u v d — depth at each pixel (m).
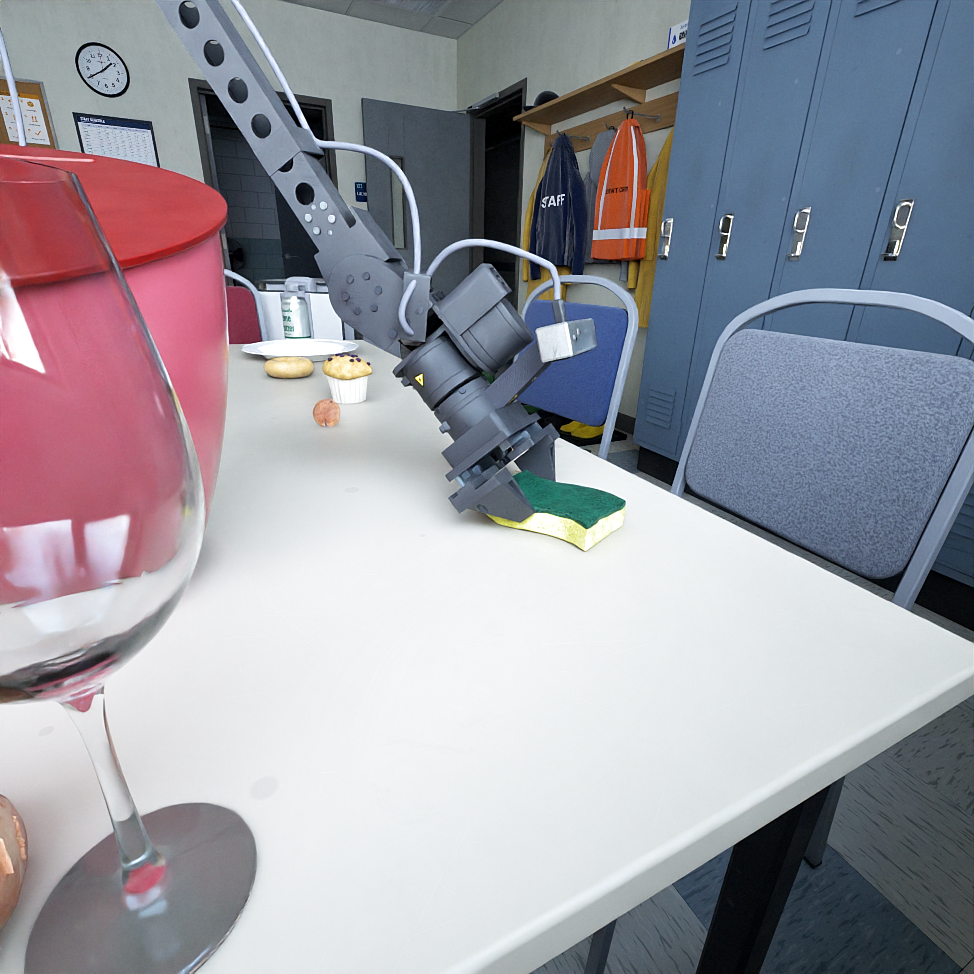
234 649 0.314
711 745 0.259
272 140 0.411
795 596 0.380
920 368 0.686
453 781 0.237
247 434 0.696
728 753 0.255
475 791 0.233
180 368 0.271
